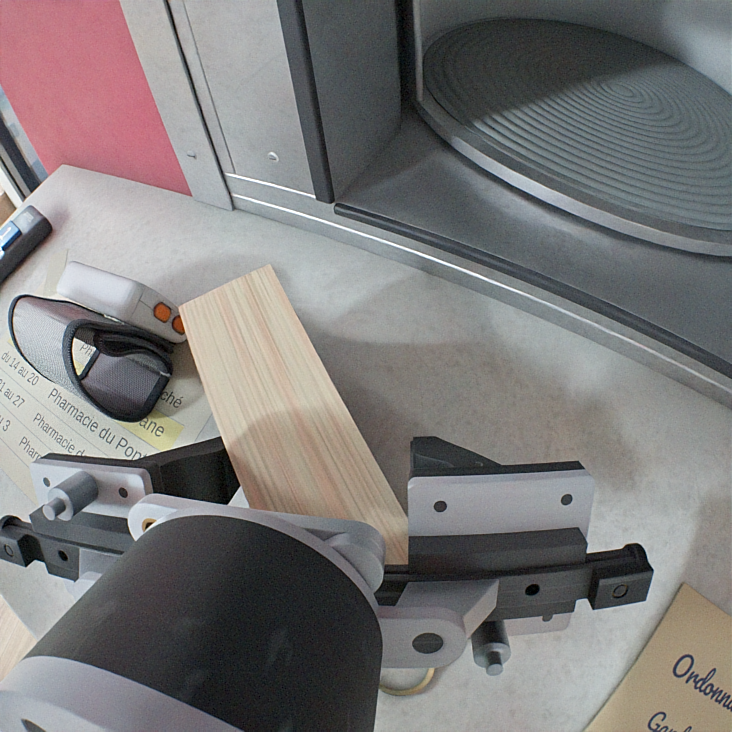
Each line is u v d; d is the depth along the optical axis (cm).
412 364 26.1
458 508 10.5
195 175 31.7
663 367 23.9
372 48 23.2
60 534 10.8
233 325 19.6
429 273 28.9
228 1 17.9
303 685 5.1
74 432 25.5
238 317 19.7
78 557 10.7
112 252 32.9
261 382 18.1
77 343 28.8
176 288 30.3
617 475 22.1
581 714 16.4
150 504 9.2
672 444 22.5
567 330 26.5
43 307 20.1
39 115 35.2
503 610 10.0
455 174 28.4
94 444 25.0
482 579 9.7
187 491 15.7
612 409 23.8
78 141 36.0
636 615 18.4
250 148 27.1
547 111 29.5
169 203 35.0
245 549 7.1
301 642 5.8
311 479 16.1
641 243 24.8
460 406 24.7
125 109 29.0
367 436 24.3
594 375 24.9
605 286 23.4
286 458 16.6
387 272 29.4
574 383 24.8
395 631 8.2
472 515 10.5
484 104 30.1
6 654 95.7
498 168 27.0
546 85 31.8
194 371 26.9
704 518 20.2
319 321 28.0
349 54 21.8
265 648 5.3
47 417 26.1
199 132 27.4
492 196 27.2
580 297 23.2
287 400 17.7
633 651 17.5
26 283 32.7
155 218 34.2
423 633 8.2
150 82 25.0
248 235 32.1
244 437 17.1
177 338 27.2
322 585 7.3
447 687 17.9
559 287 23.6
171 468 15.1
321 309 28.4
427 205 27.1
